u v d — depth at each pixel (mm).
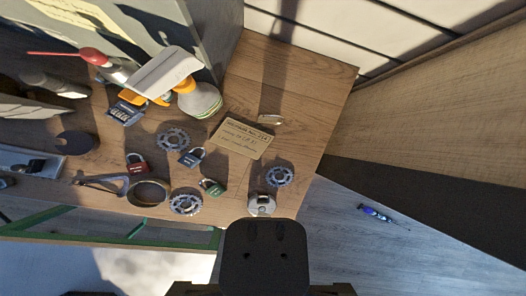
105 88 358
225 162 406
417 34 298
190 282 147
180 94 258
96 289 370
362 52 379
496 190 176
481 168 204
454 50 295
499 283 1752
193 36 192
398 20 280
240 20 337
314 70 420
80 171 363
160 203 376
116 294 377
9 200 1074
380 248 1507
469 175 212
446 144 249
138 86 167
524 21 222
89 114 357
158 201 391
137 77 167
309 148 434
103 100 359
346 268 1472
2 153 334
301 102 421
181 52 175
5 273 343
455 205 201
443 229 203
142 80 168
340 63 428
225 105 396
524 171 173
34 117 322
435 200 222
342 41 362
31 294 352
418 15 265
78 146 338
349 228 1445
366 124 437
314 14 308
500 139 199
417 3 246
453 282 1661
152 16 171
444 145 251
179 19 165
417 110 316
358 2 266
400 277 1563
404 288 1580
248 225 103
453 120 253
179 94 261
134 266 378
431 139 272
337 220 1423
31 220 412
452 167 231
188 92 231
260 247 97
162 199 391
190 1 161
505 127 199
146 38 222
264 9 325
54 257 353
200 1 177
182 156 375
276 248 97
